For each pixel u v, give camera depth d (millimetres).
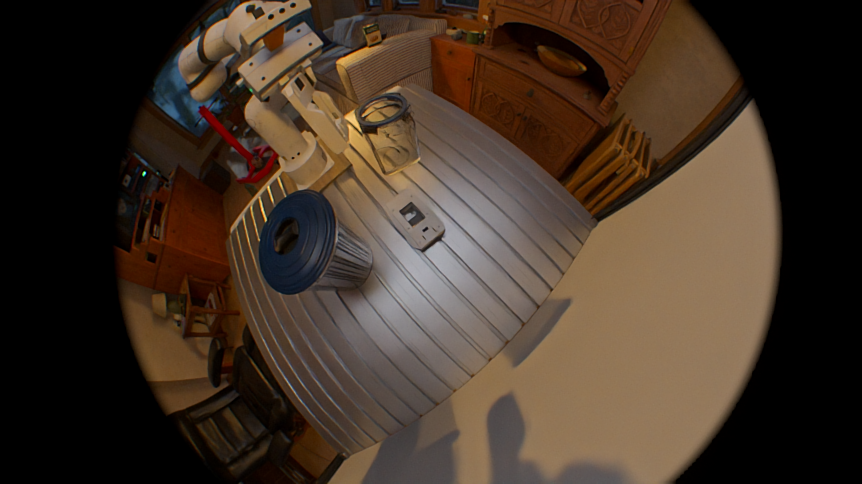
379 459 190
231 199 1284
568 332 217
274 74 132
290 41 121
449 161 477
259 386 460
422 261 400
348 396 304
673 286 98
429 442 192
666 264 123
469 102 1320
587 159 820
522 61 744
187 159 1021
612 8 197
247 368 482
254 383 457
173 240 408
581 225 428
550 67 676
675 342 63
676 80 289
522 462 83
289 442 320
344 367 326
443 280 400
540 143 1050
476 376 318
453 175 464
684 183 139
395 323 360
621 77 420
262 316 343
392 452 202
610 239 297
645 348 90
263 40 86
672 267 112
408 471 136
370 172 468
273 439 291
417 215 407
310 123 188
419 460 155
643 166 549
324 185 448
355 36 1238
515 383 213
